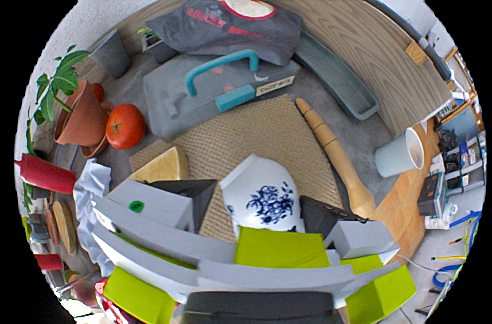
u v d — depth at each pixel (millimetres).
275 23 199
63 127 108
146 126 194
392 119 183
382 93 178
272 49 158
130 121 145
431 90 78
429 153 1157
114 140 140
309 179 176
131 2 115
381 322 361
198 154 182
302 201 129
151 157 180
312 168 180
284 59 160
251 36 191
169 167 146
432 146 1198
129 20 150
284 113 198
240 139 187
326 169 179
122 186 60
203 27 177
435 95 74
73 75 52
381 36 108
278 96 204
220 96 159
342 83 218
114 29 141
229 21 180
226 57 135
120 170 175
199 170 177
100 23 100
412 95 119
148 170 145
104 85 229
